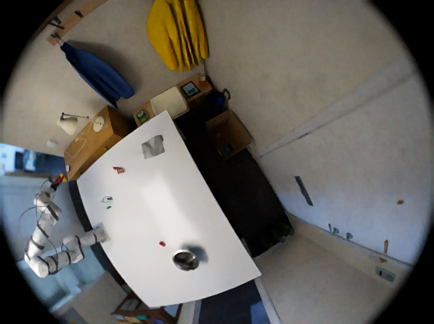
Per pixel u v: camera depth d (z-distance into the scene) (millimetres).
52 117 526
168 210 888
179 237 864
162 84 1227
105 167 924
